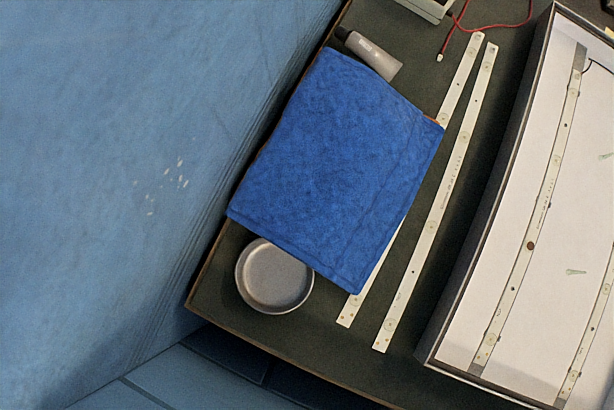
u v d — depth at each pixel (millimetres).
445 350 423
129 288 303
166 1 179
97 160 190
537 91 475
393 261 449
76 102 154
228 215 432
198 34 227
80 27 134
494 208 411
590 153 461
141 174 245
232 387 488
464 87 484
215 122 326
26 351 185
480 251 403
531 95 433
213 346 615
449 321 392
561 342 422
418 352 410
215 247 460
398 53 492
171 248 362
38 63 122
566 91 476
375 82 428
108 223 229
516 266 438
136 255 291
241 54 306
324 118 420
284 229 417
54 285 194
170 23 193
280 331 436
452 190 462
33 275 172
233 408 426
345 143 426
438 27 499
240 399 462
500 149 458
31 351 190
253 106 403
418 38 496
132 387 355
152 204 281
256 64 350
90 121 170
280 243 409
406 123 438
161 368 434
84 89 155
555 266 438
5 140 123
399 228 453
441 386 424
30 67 119
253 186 436
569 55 486
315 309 440
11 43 105
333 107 416
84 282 227
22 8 102
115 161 208
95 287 244
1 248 142
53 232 177
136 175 239
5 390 173
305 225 422
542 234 444
